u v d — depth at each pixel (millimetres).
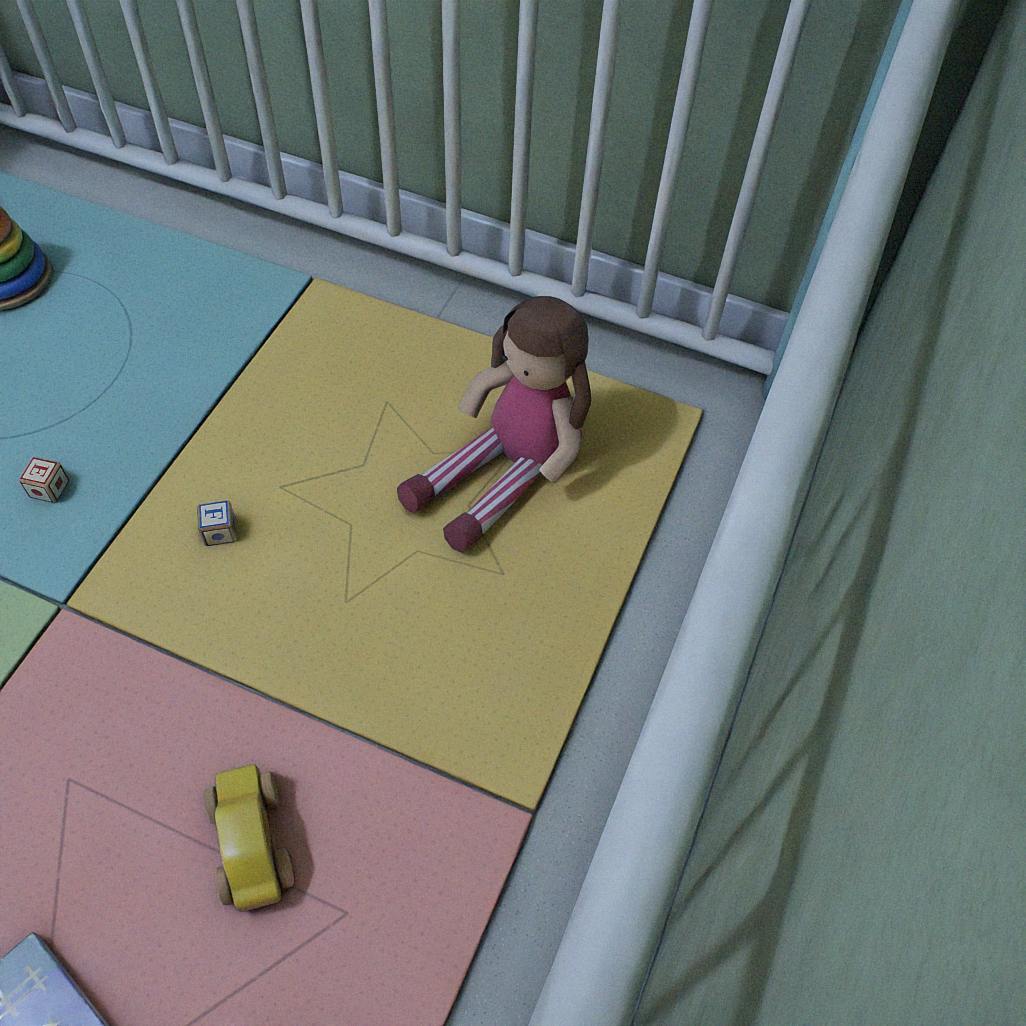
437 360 1230
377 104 1127
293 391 1196
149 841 906
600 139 1045
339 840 913
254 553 1073
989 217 518
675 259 1214
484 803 937
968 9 865
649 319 1216
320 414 1178
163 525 1088
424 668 1008
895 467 527
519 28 983
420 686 998
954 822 233
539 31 1050
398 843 914
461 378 1216
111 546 1072
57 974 827
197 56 1175
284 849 882
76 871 889
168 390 1190
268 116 1207
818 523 829
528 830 934
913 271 815
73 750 949
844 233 488
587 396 1030
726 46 981
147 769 942
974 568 299
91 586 1045
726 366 1255
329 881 893
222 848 845
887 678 360
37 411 1167
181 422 1165
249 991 841
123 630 1022
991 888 197
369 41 1144
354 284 1309
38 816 914
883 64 861
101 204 1378
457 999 853
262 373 1209
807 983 308
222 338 1237
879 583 448
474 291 1310
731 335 1254
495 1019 846
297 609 1039
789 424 419
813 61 958
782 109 1009
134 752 950
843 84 964
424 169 1262
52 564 1057
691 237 1179
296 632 1025
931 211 848
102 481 1117
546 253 1271
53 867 890
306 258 1333
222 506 1064
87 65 1354
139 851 901
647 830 325
